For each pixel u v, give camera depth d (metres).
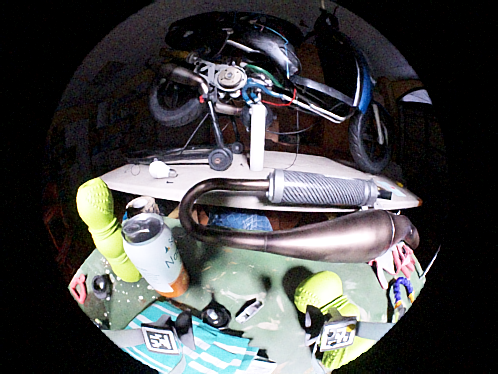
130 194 0.539
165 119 0.604
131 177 0.430
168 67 0.399
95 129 2.035
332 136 1.484
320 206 0.301
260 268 0.200
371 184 0.211
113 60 0.604
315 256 0.157
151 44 0.839
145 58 1.177
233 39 0.382
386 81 0.845
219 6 0.411
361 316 0.063
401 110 0.865
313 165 0.658
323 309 0.080
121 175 0.458
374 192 0.204
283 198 0.231
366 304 0.079
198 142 1.743
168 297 0.127
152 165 0.385
